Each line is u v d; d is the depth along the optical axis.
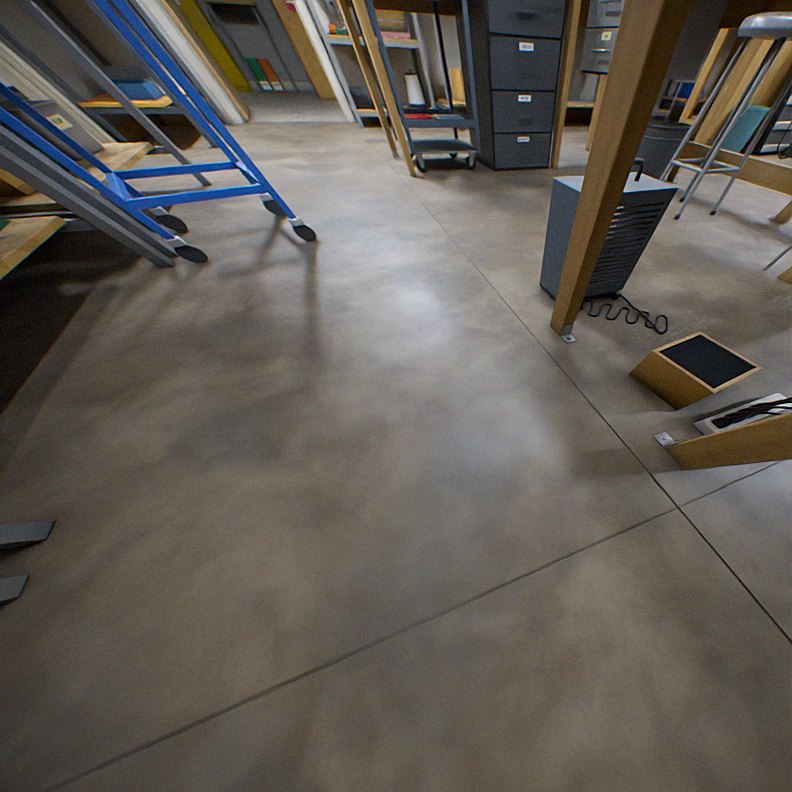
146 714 0.287
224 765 0.269
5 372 0.559
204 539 0.388
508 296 0.800
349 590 0.358
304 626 0.335
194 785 0.261
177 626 0.330
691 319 0.763
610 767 0.277
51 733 0.277
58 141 0.876
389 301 0.763
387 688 0.305
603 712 0.300
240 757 0.272
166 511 0.409
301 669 0.312
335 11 1.829
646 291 0.846
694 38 1.097
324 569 0.372
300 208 1.155
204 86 1.985
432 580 0.368
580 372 0.620
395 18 1.931
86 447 0.466
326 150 1.774
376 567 0.375
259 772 0.267
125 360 0.591
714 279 0.909
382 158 1.703
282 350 0.628
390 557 0.383
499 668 0.318
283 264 0.865
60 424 0.491
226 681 0.304
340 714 0.292
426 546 0.393
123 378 0.561
